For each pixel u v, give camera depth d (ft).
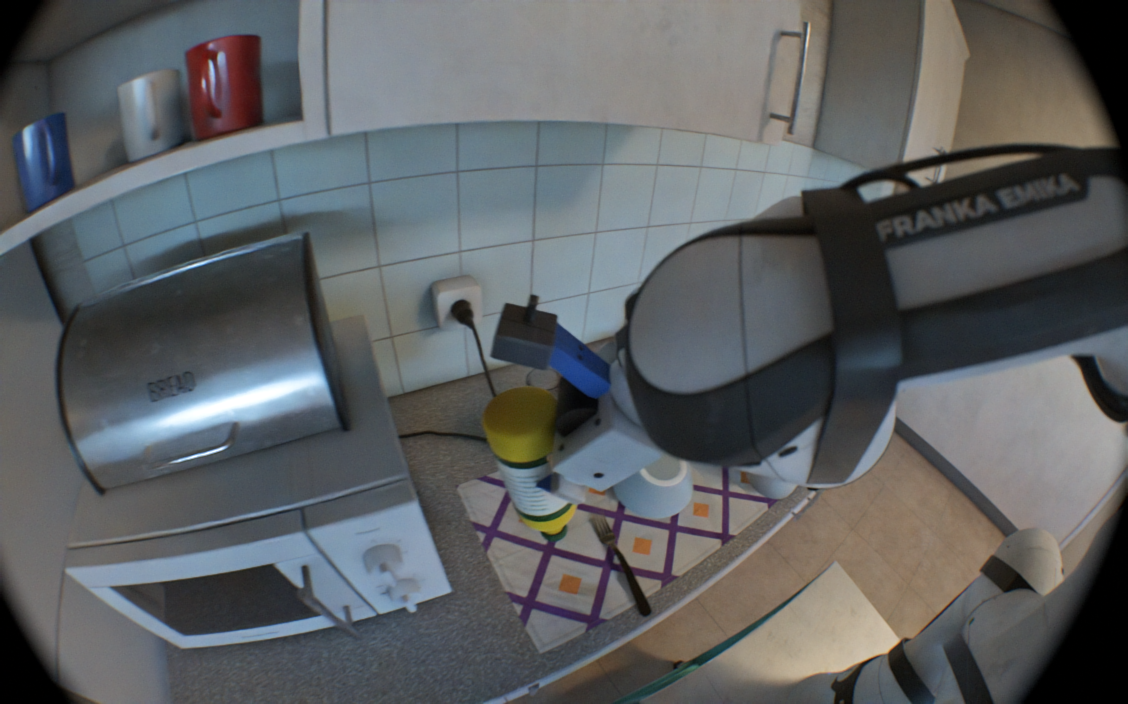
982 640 0.345
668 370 0.429
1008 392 3.813
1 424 0.498
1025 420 3.435
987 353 0.202
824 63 2.932
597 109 1.146
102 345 0.812
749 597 3.966
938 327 0.232
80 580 0.528
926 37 1.891
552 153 2.284
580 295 3.009
